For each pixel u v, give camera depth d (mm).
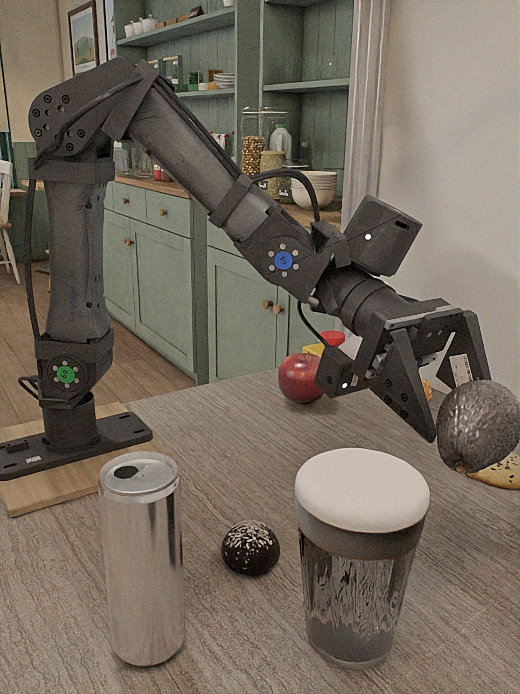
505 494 690
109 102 572
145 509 411
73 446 723
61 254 645
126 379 2931
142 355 3237
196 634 494
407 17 885
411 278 966
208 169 599
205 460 751
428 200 911
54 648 479
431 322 565
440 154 878
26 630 496
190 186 608
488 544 606
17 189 5135
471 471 506
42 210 5350
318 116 2354
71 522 631
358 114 946
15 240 5306
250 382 980
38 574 558
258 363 2253
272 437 808
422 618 514
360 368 585
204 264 2627
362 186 976
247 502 668
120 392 2788
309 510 422
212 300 2475
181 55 2999
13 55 4885
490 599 535
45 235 5426
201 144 595
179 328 2830
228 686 449
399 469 453
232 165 589
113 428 780
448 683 454
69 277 653
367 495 421
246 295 2245
